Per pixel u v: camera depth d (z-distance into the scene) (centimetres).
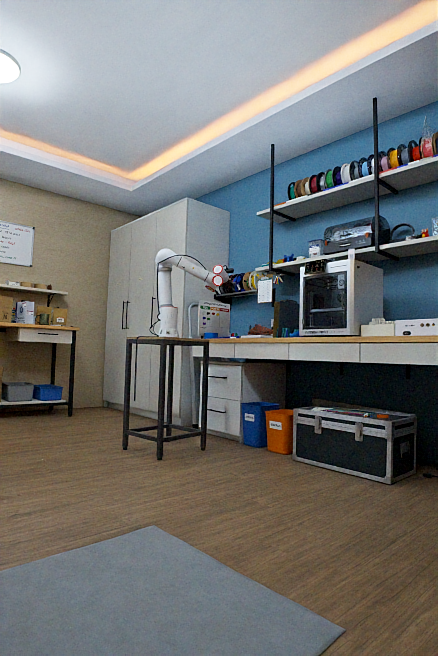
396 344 211.1
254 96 300.4
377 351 218.7
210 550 133.7
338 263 242.4
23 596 102.1
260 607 102.1
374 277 252.9
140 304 423.7
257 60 261.7
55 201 448.0
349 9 217.0
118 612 97.9
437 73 236.9
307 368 329.1
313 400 314.8
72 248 460.2
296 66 265.9
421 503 181.4
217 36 241.7
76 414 411.1
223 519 160.2
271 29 234.6
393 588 112.0
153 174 407.2
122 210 501.5
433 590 110.7
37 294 432.8
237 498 184.7
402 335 216.6
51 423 355.2
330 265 246.5
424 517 164.9
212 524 155.0
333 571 121.6
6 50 254.3
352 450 225.0
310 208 322.4
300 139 322.7
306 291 260.4
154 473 219.4
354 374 297.7
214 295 388.7
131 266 443.3
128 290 444.7
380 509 173.9
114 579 112.9
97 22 231.8
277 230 362.7
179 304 372.4
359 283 240.1
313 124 300.4
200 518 160.4
